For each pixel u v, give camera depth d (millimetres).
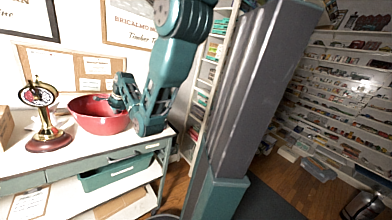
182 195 1428
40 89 504
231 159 368
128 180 913
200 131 1434
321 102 2664
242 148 357
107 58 901
